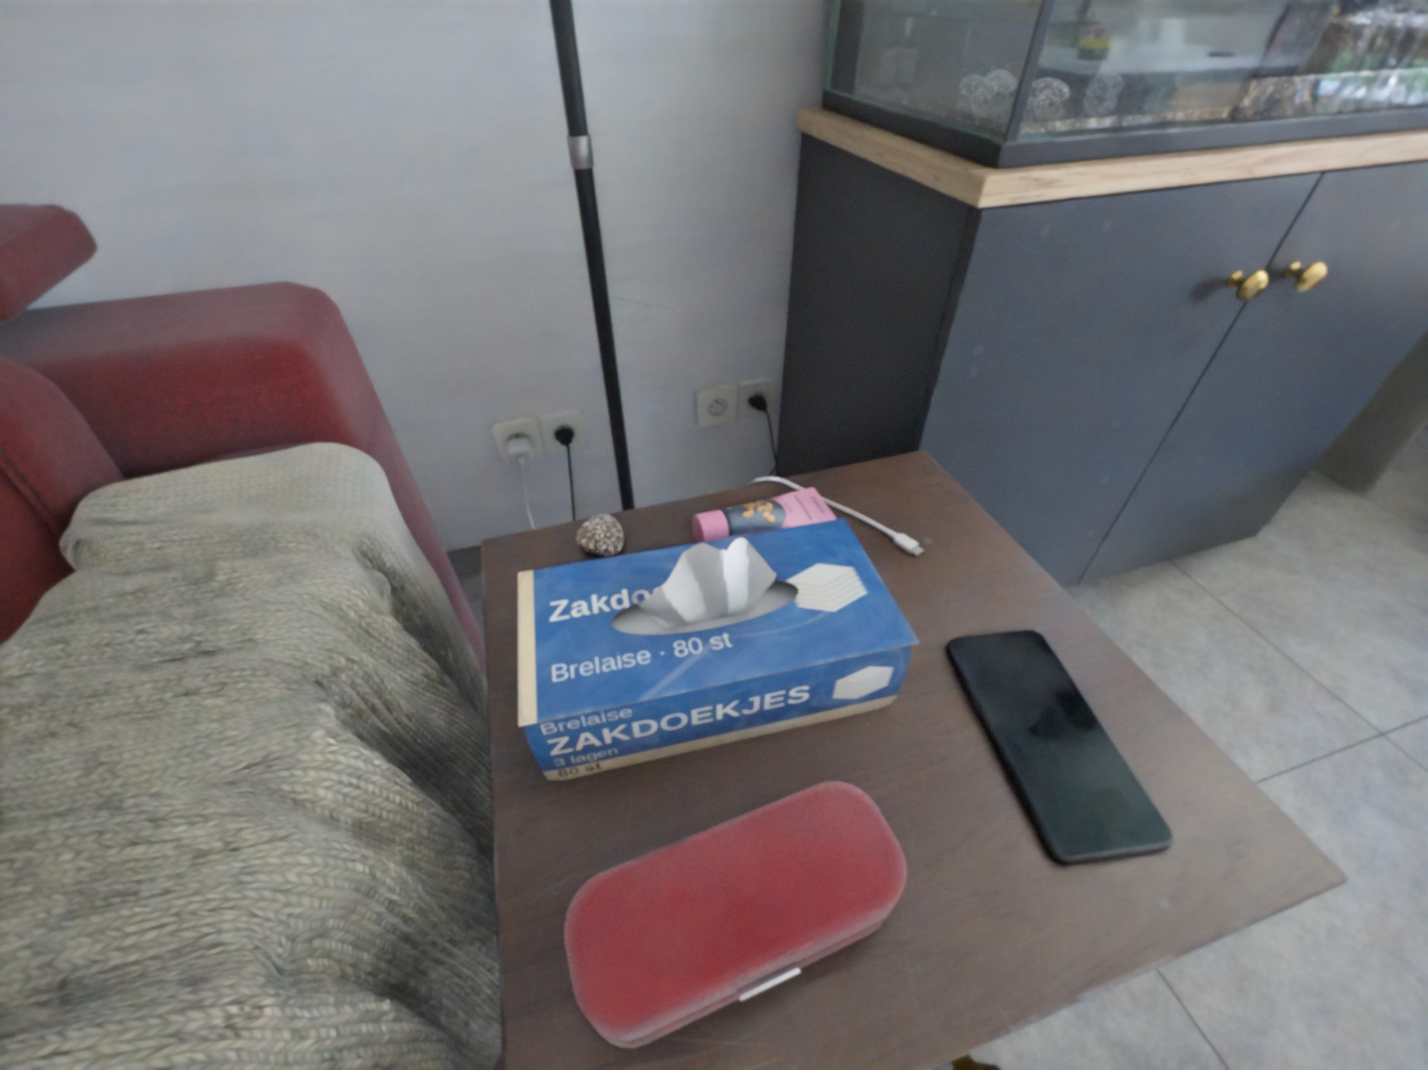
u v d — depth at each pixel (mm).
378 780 348
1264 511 1157
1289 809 895
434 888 379
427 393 1002
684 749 373
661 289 1005
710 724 359
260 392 512
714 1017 281
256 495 469
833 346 918
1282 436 999
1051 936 303
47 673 344
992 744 379
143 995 233
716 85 841
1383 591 1205
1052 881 322
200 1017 226
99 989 240
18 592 440
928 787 360
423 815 384
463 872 412
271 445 543
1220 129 608
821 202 862
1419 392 1261
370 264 858
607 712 327
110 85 672
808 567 397
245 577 390
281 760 311
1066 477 894
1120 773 357
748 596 378
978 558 500
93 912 256
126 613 378
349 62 717
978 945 301
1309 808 895
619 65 795
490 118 791
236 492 467
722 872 279
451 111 774
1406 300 860
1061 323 696
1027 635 430
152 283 798
